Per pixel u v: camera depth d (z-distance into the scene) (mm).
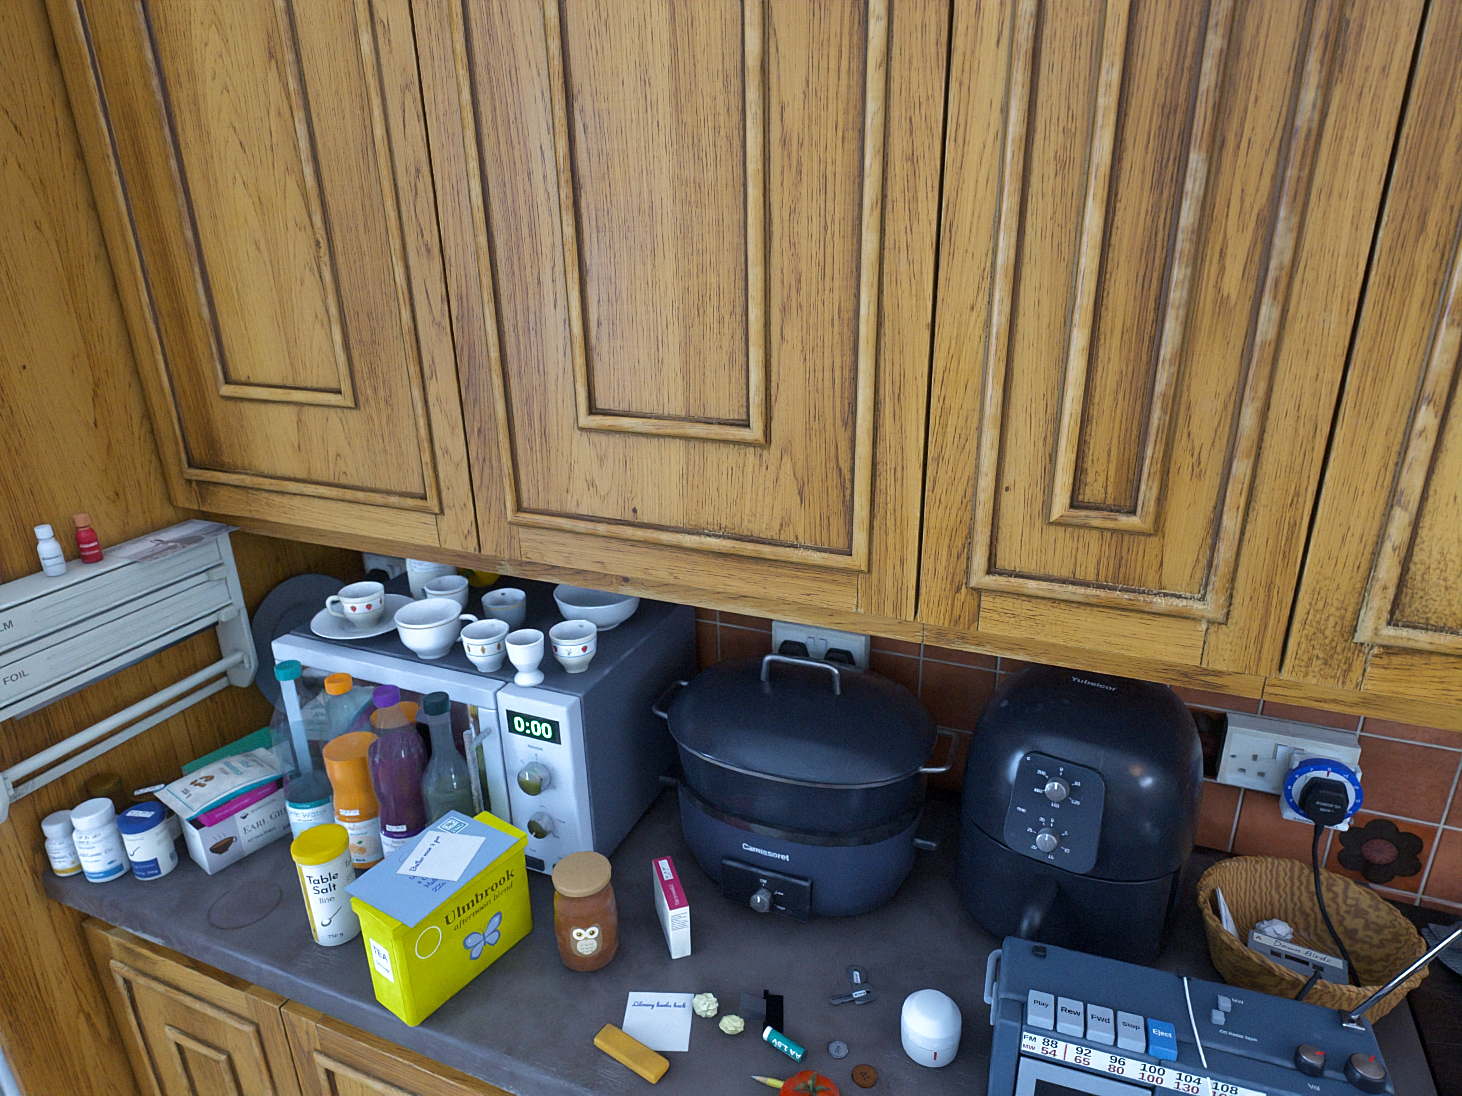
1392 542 752
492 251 1005
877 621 1029
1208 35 687
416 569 1374
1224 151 714
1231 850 1261
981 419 857
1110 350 794
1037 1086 855
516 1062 977
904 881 1220
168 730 1423
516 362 1045
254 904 1204
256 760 1315
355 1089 1175
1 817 1162
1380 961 1038
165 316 1248
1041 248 788
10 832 1227
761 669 1185
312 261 1113
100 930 1315
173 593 1322
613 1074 960
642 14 856
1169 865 999
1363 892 1065
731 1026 997
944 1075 951
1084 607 879
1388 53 655
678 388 974
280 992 1115
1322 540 778
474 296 1036
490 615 1265
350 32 985
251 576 1529
